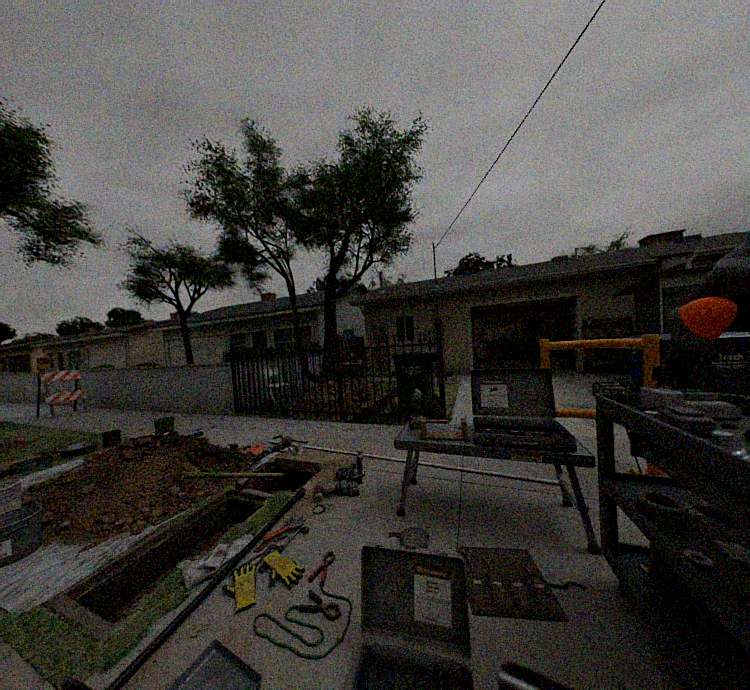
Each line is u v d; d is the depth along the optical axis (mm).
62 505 1926
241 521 2064
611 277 6698
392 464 2344
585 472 2004
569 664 851
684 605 850
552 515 1553
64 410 6239
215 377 4813
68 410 6204
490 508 1653
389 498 1830
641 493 918
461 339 8147
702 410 852
